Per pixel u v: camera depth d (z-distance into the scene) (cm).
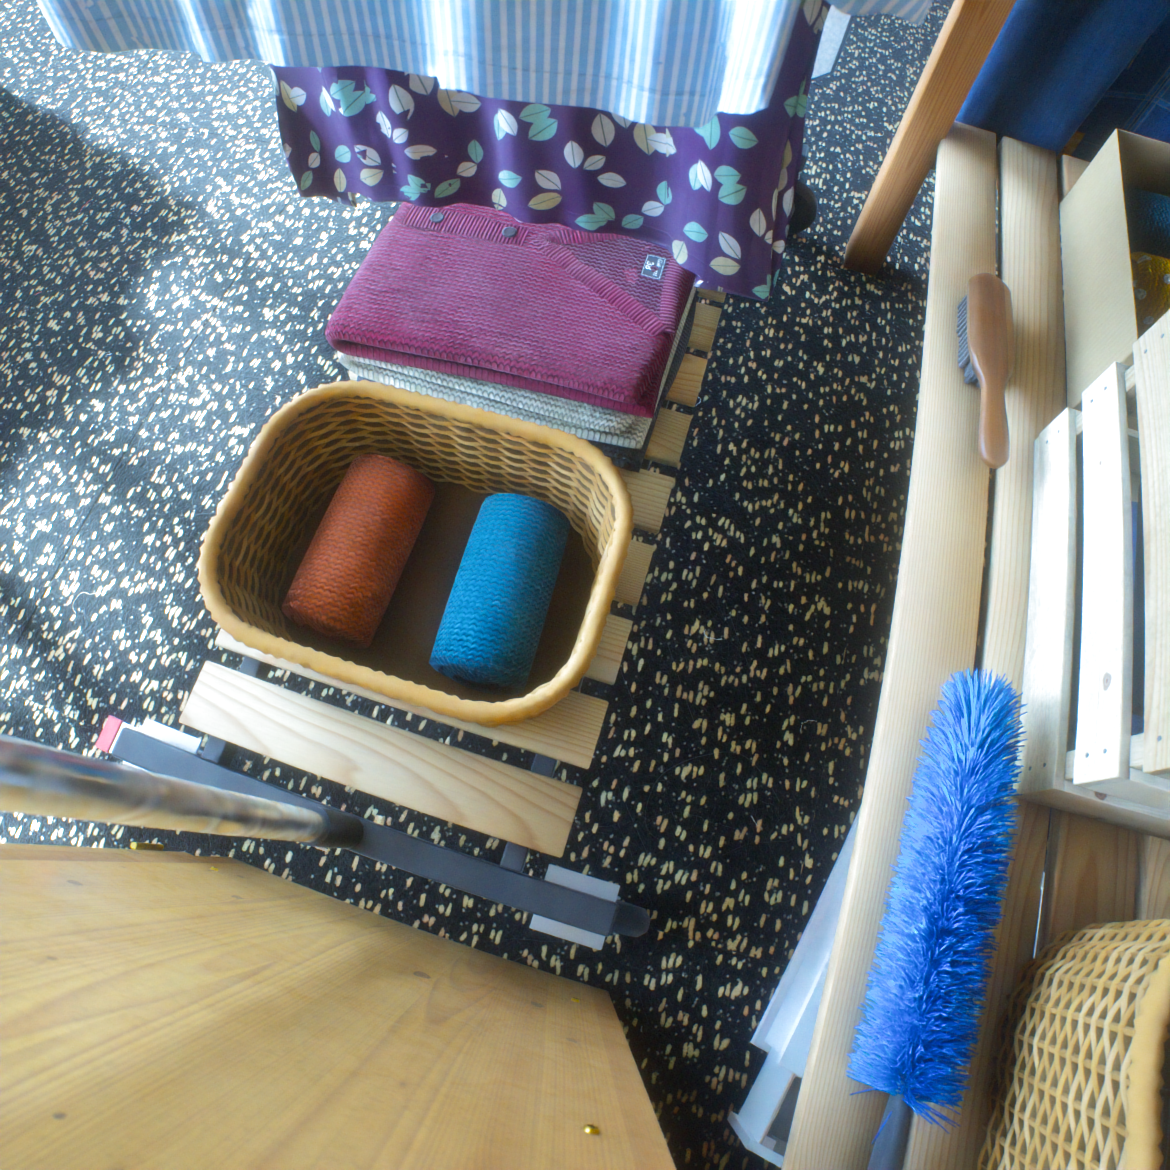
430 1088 30.0
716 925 74.8
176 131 119.8
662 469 94.9
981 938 44.4
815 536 91.9
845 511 93.3
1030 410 69.0
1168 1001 34.4
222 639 67.6
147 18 34.1
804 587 89.3
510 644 60.1
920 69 132.0
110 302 104.4
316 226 110.4
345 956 49.9
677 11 27.0
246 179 114.7
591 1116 32.6
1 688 82.0
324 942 52.0
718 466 95.3
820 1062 47.8
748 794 80.0
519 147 52.1
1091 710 47.7
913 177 91.2
